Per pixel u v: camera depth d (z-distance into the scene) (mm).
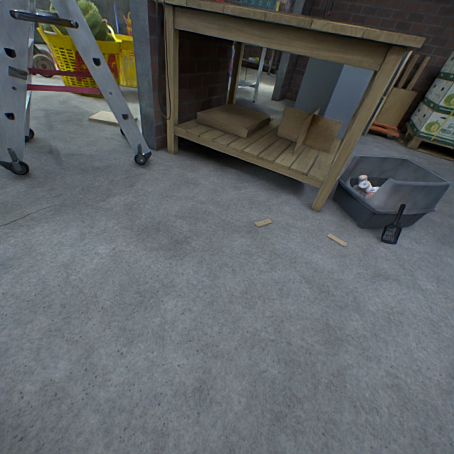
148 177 1325
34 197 1043
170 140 1548
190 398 570
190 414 546
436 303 934
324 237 1152
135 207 1101
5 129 1041
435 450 567
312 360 686
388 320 835
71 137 1561
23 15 857
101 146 1528
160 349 644
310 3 3107
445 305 933
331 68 2066
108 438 495
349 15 3073
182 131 1472
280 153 1403
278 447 526
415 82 3121
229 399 581
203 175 1444
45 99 2054
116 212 1052
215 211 1176
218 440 519
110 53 2179
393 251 1153
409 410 625
